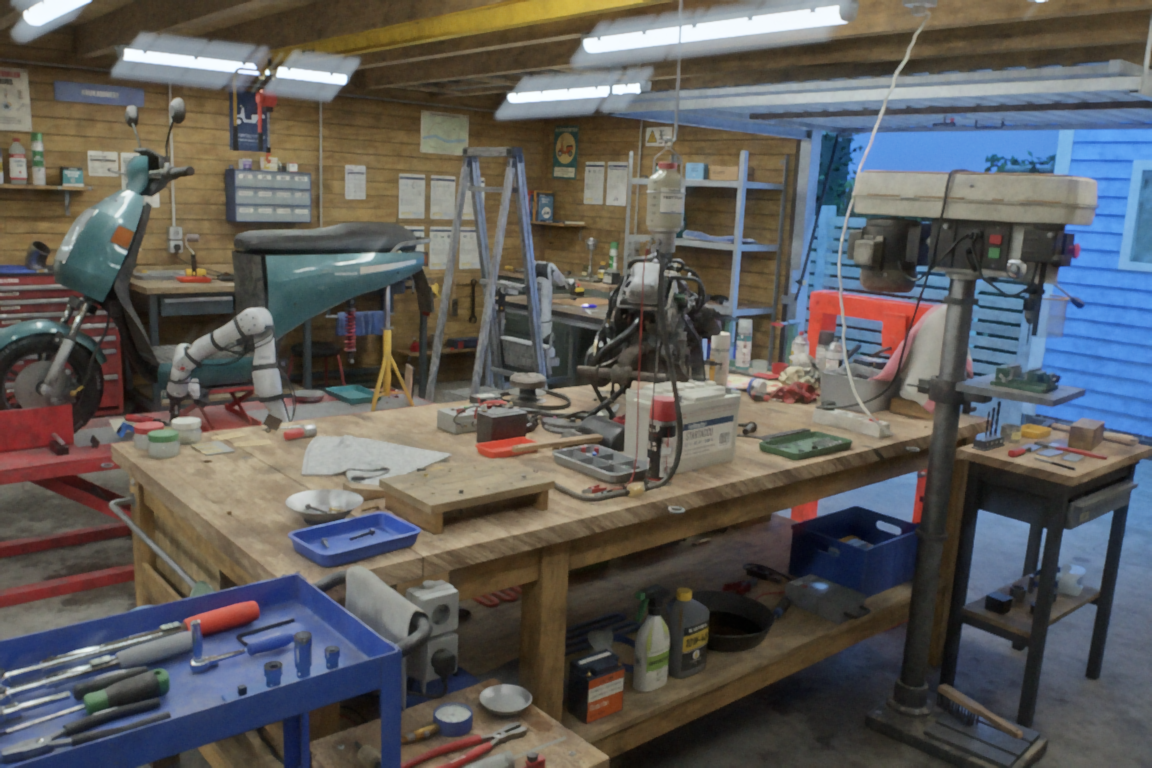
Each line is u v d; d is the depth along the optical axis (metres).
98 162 5.647
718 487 2.212
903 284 2.678
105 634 1.334
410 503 1.843
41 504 4.338
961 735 2.670
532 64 5.132
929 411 2.991
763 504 2.406
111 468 3.429
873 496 5.058
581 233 7.574
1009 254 2.452
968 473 2.879
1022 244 2.373
